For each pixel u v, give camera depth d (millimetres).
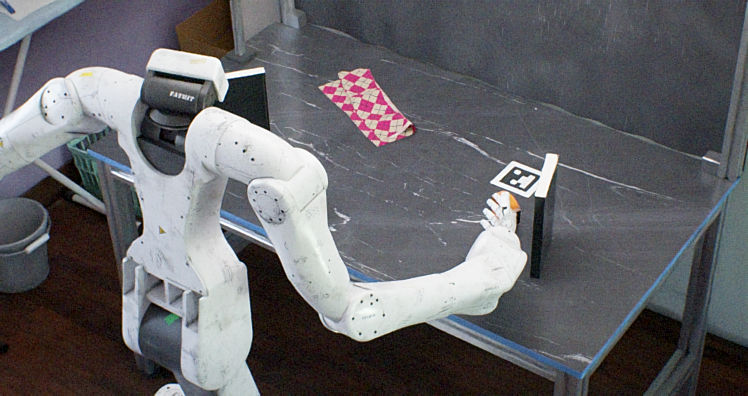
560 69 3004
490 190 2817
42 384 3431
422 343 3509
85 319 3628
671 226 2699
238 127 2084
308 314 3615
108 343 3548
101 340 3558
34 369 3476
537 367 2453
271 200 2052
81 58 3969
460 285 2292
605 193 2795
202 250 2262
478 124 3020
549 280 2576
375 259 2644
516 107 3072
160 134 2179
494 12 3027
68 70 3937
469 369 3425
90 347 3537
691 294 3029
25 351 3533
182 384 2534
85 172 3998
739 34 2668
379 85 3168
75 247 3883
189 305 2282
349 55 3284
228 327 2345
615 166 2872
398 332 3546
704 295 3006
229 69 3249
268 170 2042
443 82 3169
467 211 2760
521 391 3356
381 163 2909
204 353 2308
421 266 2622
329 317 2159
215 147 2079
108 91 2200
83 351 3526
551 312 2501
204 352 2307
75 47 3930
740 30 2662
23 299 3703
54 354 3520
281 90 3163
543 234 2526
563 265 2611
